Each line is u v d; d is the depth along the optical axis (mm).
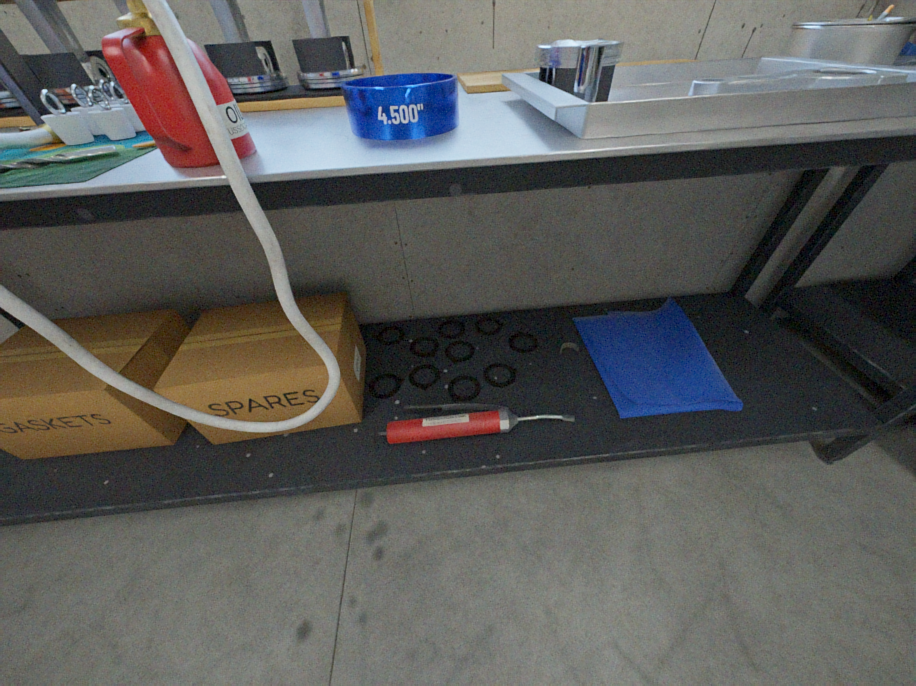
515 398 976
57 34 510
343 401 867
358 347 1032
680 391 945
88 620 820
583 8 747
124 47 271
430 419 870
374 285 1195
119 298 1140
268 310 930
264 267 1109
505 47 781
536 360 1082
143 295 1141
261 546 923
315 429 928
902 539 872
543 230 1107
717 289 1353
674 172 370
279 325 880
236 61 520
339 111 513
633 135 337
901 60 672
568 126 362
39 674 753
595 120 324
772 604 788
